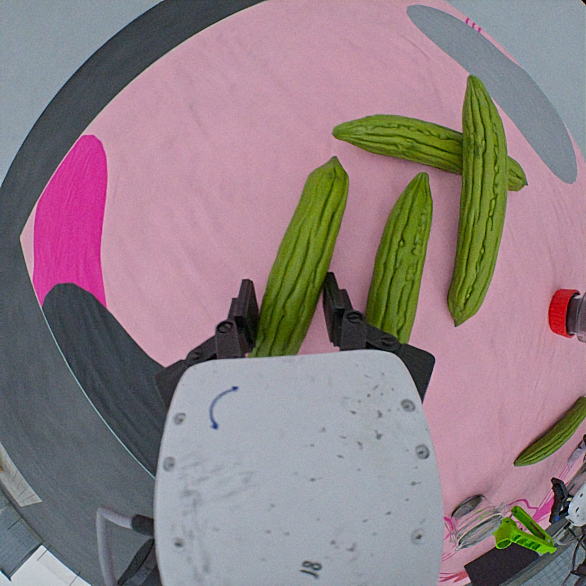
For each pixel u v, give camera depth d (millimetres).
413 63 150
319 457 59
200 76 170
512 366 171
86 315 204
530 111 135
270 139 172
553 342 163
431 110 156
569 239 148
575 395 161
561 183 142
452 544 201
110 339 203
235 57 165
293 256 143
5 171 992
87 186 190
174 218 185
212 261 186
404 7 133
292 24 154
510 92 136
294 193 176
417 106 157
